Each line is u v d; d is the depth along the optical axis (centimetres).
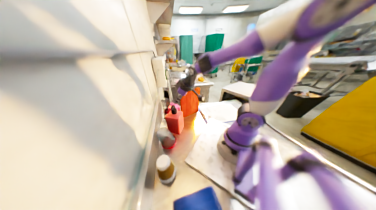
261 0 514.9
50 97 10.9
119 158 19.9
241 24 668.1
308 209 30.9
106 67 19.5
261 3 549.5
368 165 123.2
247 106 30.7
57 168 10.9
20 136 9.1
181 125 53.6
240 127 31.8
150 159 32.6
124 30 30.9
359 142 122.4
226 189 31.9
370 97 114.5
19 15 10.6
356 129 122.1
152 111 51.9
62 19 13.8
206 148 44.1
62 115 11.5
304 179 36.5
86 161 13.5
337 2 15.6
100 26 20.3
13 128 8.9
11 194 8.8
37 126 9.9
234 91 115.8
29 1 11.6
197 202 29.6
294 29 18.0
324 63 205.8
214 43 395.1
